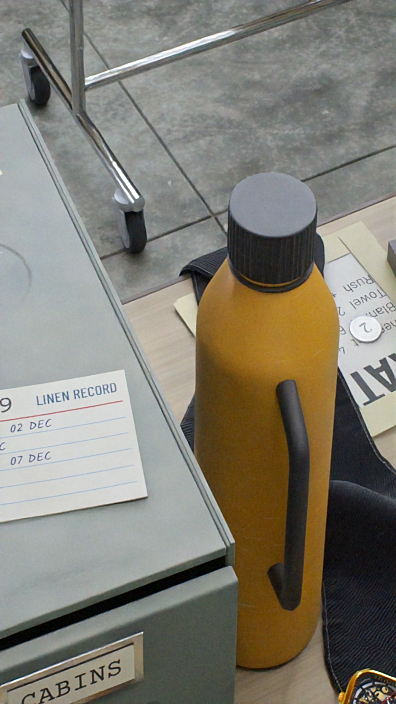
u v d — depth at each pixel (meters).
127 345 0.849
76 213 0.918
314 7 2.966
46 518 0.770
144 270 2.719
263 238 0.842
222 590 0.755
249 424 0.890
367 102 3.034
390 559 1.043
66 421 0.811
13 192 0.932
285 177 0.874
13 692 0.730
